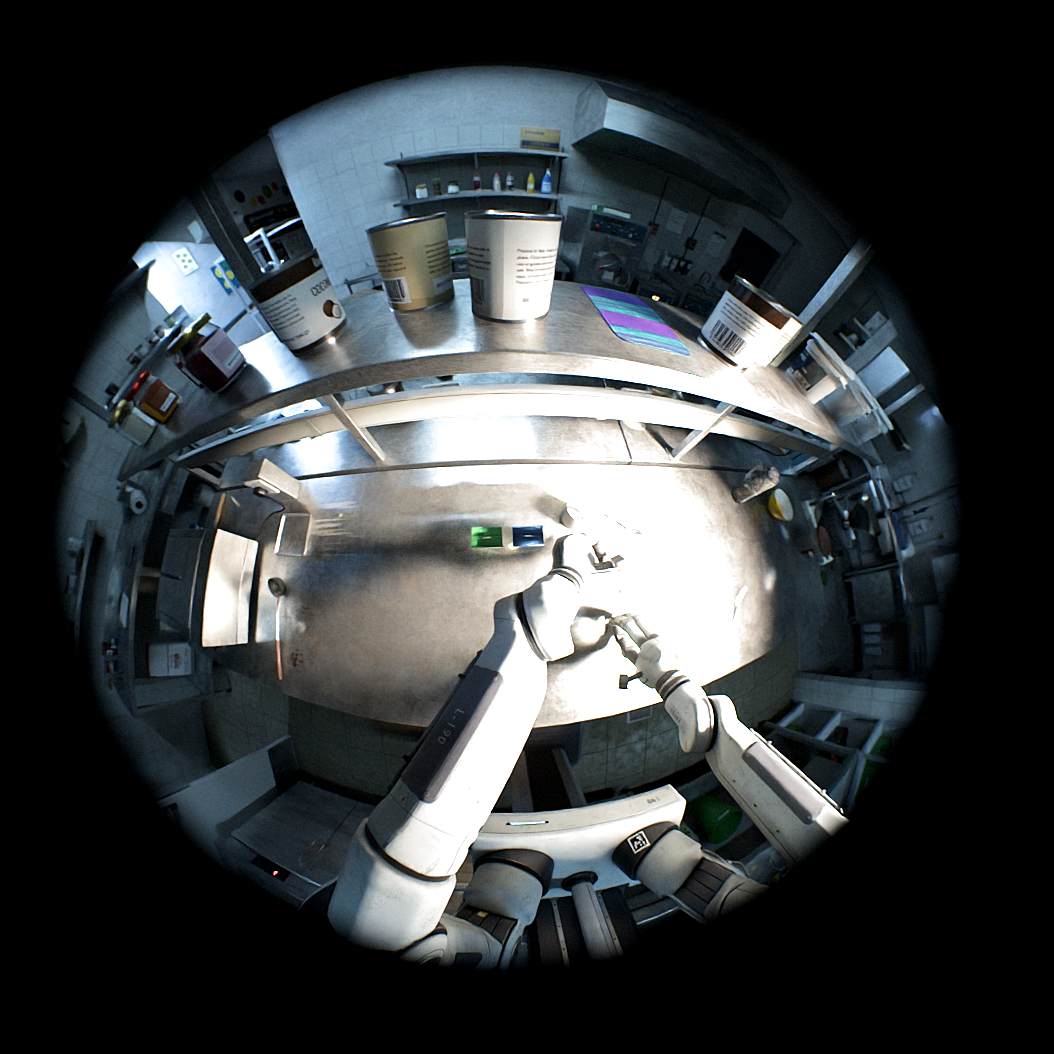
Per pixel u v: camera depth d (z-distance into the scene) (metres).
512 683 0.161
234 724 0.817
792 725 0.702
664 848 0.141
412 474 0.631
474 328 0.214
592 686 0.453
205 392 0.217
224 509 0.579
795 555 0.558
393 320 0.229
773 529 0.596
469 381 0.766
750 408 0.232
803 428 0.239
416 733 1.044
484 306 0.206
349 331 0.226
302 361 0.208
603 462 0.677
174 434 0.184
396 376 0.213
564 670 0.468
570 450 0.668
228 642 0.351
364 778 0.870
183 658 0.691
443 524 0.583
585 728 1.077
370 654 0.465
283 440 0.473
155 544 0.755
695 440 0.565
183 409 0.209
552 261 0.162
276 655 0.417
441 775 0.098
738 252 1.591
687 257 1.377
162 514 0.694
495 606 0.238
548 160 0.726
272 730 0.889
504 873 0.147
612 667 0.468
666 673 0.288
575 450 0.669
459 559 0.554
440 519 0.588
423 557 0.553
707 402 0.804
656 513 0.606
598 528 0.588
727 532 0.589
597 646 0.487
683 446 0.614
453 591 0.528
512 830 0.238
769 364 0.268
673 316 0.272
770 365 0.267
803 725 0.709
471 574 0.543
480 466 0.642
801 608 0.483
